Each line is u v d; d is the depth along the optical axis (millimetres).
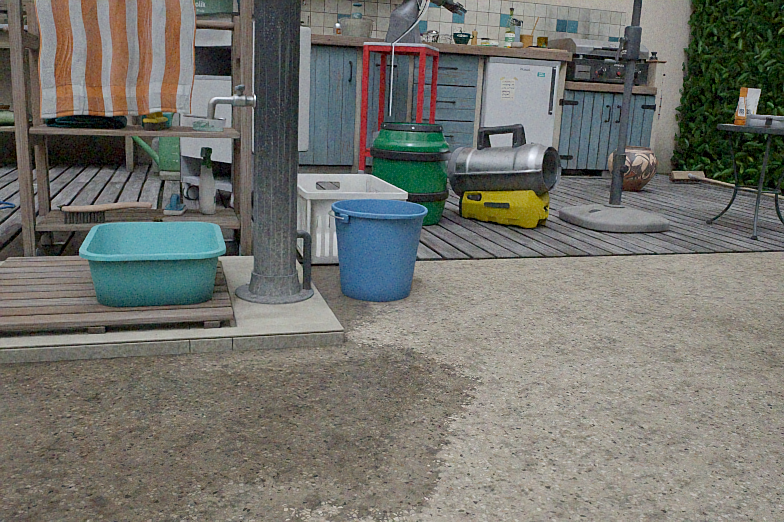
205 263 1621
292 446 1149
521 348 1651
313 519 956
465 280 2231
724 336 1804
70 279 1797
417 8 4137
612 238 3000
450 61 4715
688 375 1531
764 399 1419
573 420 1291
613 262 2581
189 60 2120
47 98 2030
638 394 1419
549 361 1577
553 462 1137
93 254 1539
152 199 3415
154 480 1029
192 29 2101
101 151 4790
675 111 6043
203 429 1190
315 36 4383
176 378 1389
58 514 933
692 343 1739
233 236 2576
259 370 1450
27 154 2050
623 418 1308
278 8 1645
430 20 5204
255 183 1767
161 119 2202
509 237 2914
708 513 1009
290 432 1196
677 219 3591
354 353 1570
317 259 2308
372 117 4654
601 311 1971
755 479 1108
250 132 2223
